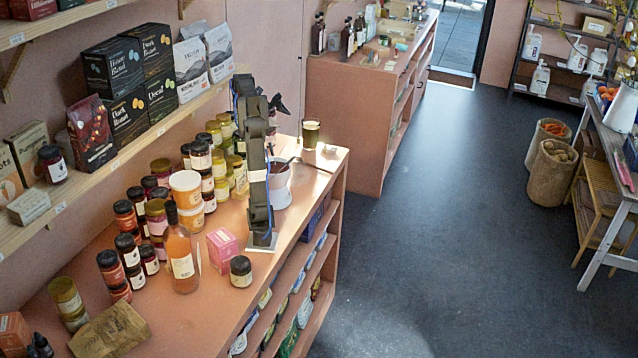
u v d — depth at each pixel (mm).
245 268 1236
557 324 2386
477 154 3908
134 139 1206
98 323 1076
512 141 4160
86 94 1232
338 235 2194
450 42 6708
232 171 1648
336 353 2202
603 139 2682
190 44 1382
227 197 1603
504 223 3127
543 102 5038
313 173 1788
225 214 1551
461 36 7060
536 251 2895
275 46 2399
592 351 2226
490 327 2367
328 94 2969
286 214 1570
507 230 3064
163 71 1273
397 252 2833
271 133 1911
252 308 1269
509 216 3197
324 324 2348
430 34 4376
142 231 1395
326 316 2393
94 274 1278
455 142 4061
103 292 1225
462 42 6770
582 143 3372
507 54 5072
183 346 1105
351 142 3109
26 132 954
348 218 3085
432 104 4719
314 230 1892
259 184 1344
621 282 2667
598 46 4626
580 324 2385
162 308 1200
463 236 2990
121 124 1140
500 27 4933
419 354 2215
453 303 2504
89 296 1208
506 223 3128
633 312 2454
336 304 2465
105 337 1044
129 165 1507
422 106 4659
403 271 2699
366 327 2345
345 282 2603
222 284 1290
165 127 1300
